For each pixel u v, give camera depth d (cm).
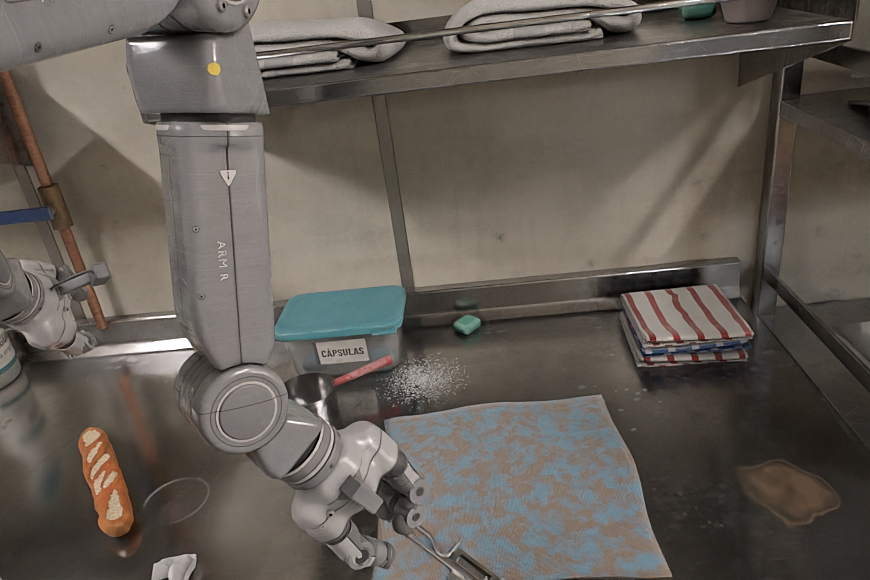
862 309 112.3
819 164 106.1
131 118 105.7
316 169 108.6
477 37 78.3
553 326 111.4
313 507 56.5
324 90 73.3
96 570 75.5
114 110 105.2
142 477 89.2
